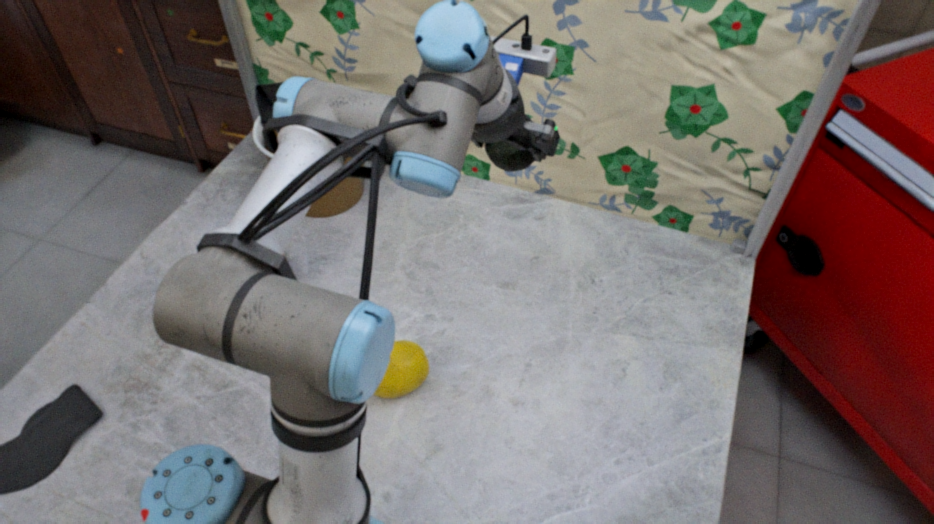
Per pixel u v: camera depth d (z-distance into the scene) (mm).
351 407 507
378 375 507
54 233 2293
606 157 1072
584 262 1077
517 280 1052
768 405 1865
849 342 1535
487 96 647
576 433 881
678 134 993
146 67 2184
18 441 868
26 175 2488
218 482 611
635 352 964
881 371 1477
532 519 807
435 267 1070
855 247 1434
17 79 2465
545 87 1020
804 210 1532
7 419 892
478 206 1162
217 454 629
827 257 1514
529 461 855
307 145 583
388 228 1126
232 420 892
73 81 2360
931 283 1297
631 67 944
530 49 757
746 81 897
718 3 839
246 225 507
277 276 512
